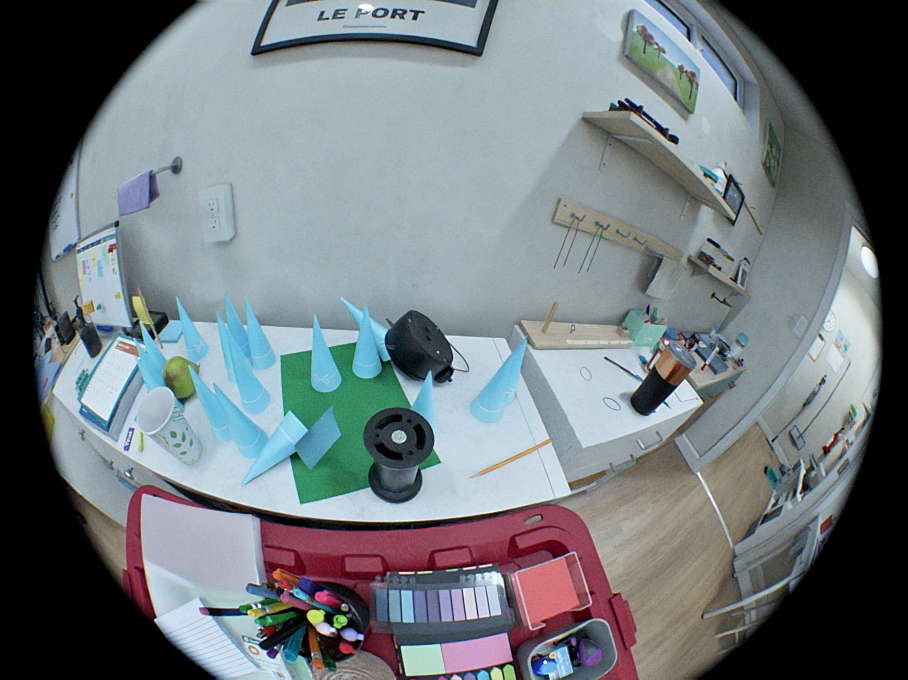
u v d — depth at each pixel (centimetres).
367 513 27.0
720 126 35.6
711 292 87.0
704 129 37.9
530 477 35.6
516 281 63.9
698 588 44.6
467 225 52.5
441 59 29.1
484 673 9.9
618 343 71.0
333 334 52.2
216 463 24.0
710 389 75.8
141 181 17.1
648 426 48.2
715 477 107.9
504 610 17.5
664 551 71.9
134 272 31.8
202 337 40.7
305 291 53.5
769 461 112.5
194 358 35.1
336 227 46.6
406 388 45.5
